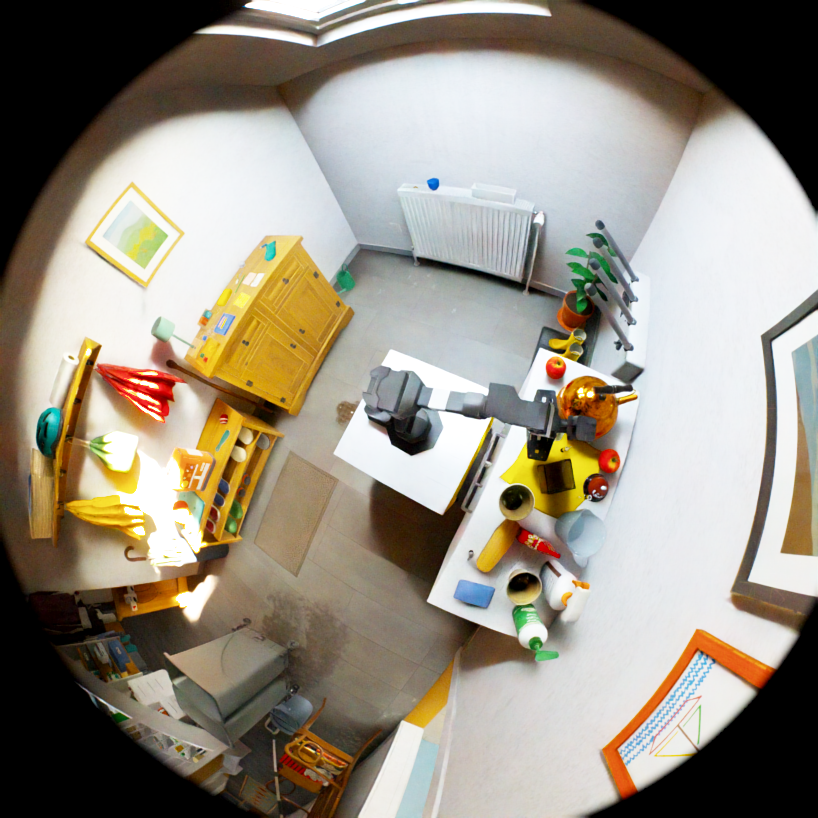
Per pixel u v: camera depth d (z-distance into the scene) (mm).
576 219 1102
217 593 1613
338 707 1213
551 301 1742
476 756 353
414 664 1274
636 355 764
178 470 1110
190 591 1657
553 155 821
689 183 442
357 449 1032
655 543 397
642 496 529
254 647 1186
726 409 313
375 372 596
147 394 964
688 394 462
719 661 95
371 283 2062
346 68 605
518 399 452
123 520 901
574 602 402
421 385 558
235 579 1622
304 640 1417
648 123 416
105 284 607
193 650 875
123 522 894
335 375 1891
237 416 1422
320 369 1930
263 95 687
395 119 908
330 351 1955
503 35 320
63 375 463
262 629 1478
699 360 437
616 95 385
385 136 1034
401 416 567
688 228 500
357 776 762
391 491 1610
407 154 1130
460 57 484
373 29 326
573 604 402
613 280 1177
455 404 515
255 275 1212
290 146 1087
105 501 795
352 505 1628
